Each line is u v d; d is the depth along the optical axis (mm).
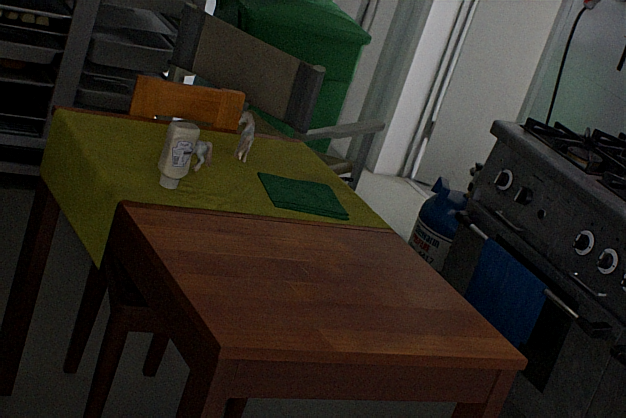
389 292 2690
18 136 4434
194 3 4495
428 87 5870
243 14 4777
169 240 2585
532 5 5740
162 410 3481
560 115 4894
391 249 2922
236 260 2596
